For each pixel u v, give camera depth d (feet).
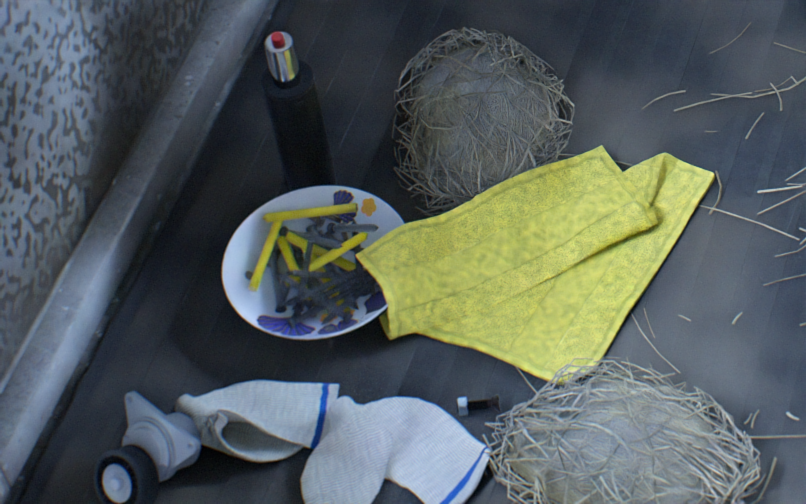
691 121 7.527
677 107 7.571
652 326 6.966
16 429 6.645
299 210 7.117
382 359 6.921
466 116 7.280
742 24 7.819
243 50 7.897
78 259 7.056
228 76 7.758
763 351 6.887
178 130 7.421
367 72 7.728
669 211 7.241
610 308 6.979
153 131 7.405
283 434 6.674
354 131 7.553
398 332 6.893
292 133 6.988
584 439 6.466
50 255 6.876
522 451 6.477
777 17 7.830
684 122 7.525
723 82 7.640
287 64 6.812
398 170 7.426
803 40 7.752
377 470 6.584
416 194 7.298
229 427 6.753
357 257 6.994
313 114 6.976
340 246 6.983
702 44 7.762
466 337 6.927
